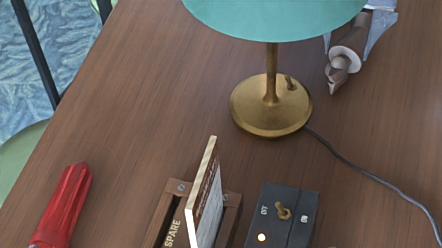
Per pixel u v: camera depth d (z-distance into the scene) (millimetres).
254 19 780
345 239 932
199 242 795
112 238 949
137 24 1218
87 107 1101
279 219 852
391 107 1073
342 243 928
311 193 874
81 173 967
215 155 790
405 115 1061
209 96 1104
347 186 985
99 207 982
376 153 1019
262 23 778
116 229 958
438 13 1201
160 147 1044
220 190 866
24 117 2257
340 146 1030
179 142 1049
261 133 1032
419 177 989
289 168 1009
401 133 1040
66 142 1059
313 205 862
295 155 1023
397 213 953
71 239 951
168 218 935
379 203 965
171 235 897
